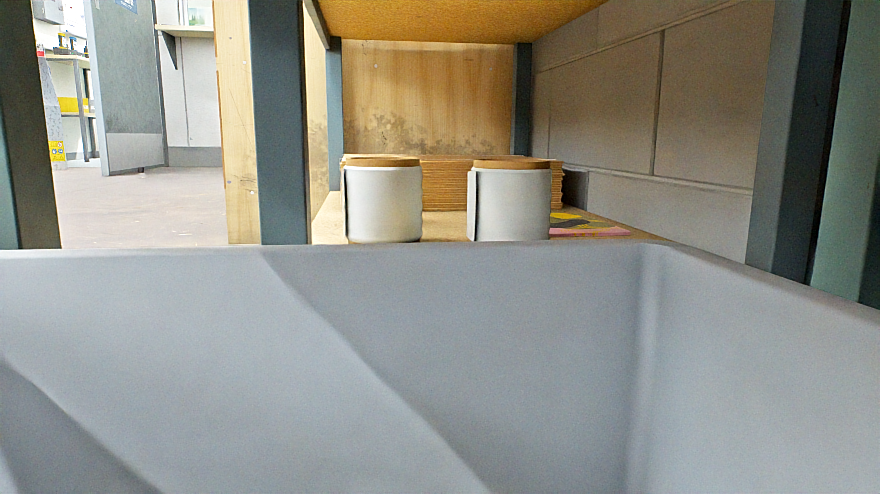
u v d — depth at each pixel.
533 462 0.313
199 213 1.789
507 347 0.297
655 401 0.303
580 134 1.008
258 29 0.384
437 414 0.299
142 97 3.728
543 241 0.300
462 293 0.288
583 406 0.311
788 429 0.207
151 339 0.270
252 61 0.387
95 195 2.271
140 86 3.698
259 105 0.393
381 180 0.589
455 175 0.930
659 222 0.744
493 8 0.908
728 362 0.241
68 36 5.051
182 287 0.267
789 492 0.207
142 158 3.707
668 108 0.717
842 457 0.184
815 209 0.487
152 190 2.487
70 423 0.273
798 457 0.203
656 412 0.302
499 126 1.332
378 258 0.278
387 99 1.284
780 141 0.463
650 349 0.305
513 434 0.308
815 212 0.486
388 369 0.290
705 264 0.256
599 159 0.929
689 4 0.667
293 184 0.407
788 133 0.455
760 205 0.488
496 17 0.977
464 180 0.937
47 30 4.715
